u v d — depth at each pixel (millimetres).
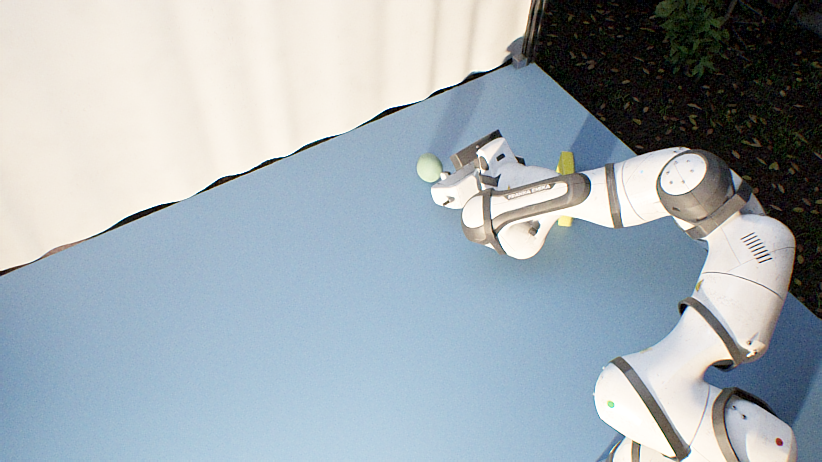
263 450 1237
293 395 1301
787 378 1347
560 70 2992
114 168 1434
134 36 1240
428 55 1691
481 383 1325
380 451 1242
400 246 1513
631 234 1549
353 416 1279
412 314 1412
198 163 1537
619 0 3326
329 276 1462
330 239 1520
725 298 928
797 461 1249
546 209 1205
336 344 1367
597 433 1271
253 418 1272
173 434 1251
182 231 1523
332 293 1437
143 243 1501
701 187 983
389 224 1549
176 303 1414
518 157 1421
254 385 1311
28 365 1324
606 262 1501
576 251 1517
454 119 1755
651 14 3265
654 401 899
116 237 1509
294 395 1301
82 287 1431
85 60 1235
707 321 921
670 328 1407
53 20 1154
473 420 1280
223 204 1572
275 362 1341
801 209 2566
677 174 1008
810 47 3146
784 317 1429
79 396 1290
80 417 1266
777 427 885
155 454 1228
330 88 1595
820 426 1290
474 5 1668
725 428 865
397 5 1544
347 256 1494
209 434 1253
